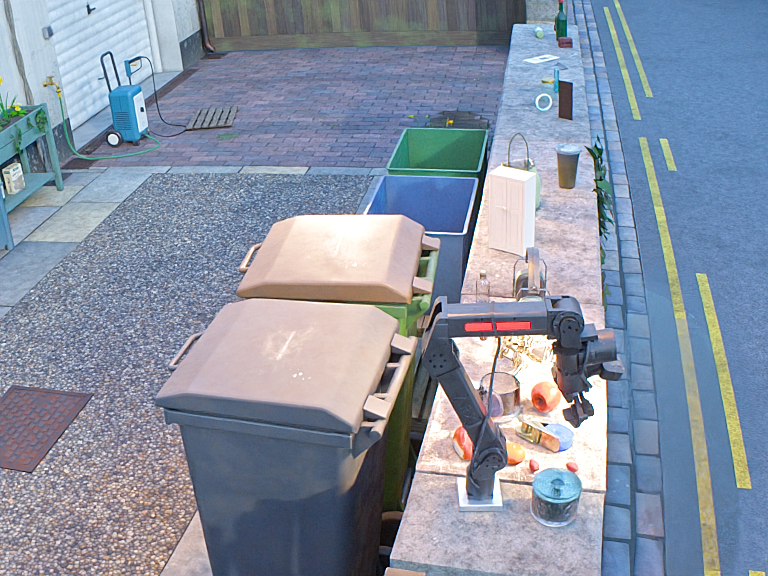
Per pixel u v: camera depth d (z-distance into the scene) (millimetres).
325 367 2156
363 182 5855
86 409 4144
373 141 6496
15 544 3432
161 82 9043
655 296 4011
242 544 2413
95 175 6883
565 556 1600
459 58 8173
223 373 2230
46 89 7005
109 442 3891
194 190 6248
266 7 9289
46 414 4168
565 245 2647
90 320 4877
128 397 4164
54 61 7070
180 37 9191
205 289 4939
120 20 8647
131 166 6931
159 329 4653
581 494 1729
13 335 4894
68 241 5864
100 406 4143
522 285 2350
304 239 2801
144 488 3579
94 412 4110
